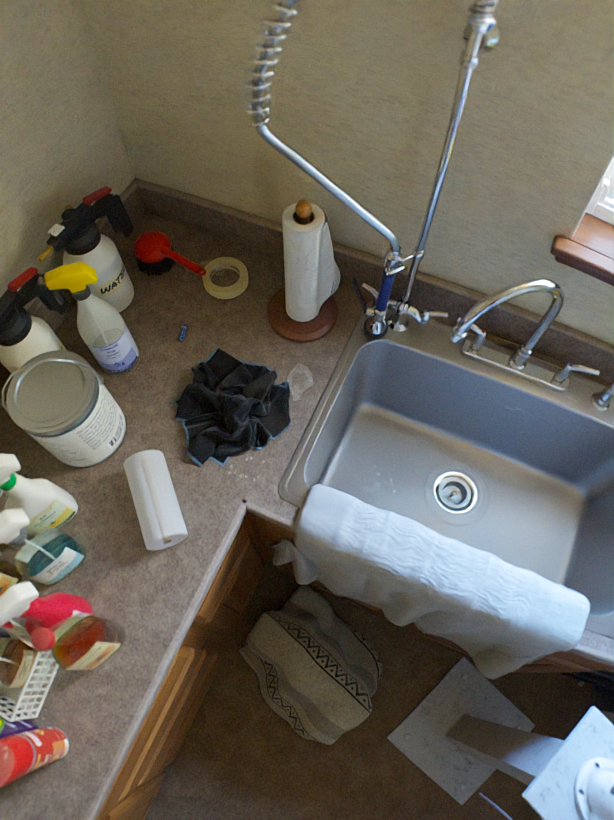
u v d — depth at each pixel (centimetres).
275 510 103.9
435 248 108.6
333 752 163.5
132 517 103.4
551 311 96.7
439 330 121.0
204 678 145.9
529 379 114.6
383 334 117.1
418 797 156.0
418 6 65.6
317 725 153.0
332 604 183.3
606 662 93.1
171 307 124.1
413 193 98.9
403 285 119.3
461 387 123.3
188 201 125.6
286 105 92.7
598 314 103.4
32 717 85.1
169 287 126.5
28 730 82.6
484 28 57.4
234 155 109.3
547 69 65.6
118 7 84.3
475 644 123.1
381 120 87.6
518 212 91.9
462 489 138.9
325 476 137.4
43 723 86.7
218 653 151.3
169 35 85.6
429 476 138.1
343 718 149.2
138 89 101.1
